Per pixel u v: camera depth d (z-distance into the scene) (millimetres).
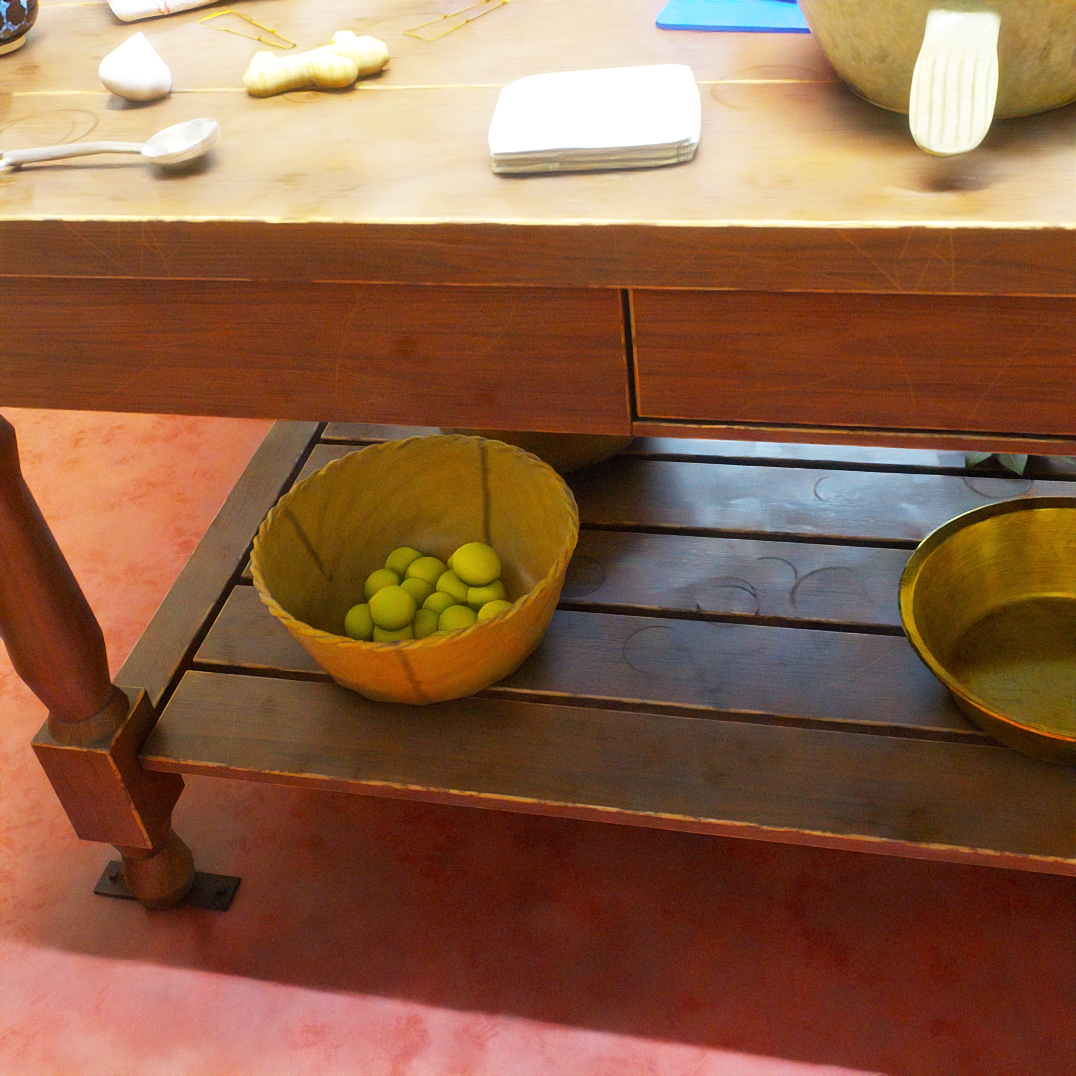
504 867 1378
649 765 1174
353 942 1328
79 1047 1272
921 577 1209
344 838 1428
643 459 1526
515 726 1225
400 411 889
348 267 754
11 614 1111
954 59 666
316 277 763
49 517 1923
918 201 680
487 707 1247
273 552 1292
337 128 831
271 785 1495
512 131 752
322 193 762
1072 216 652
